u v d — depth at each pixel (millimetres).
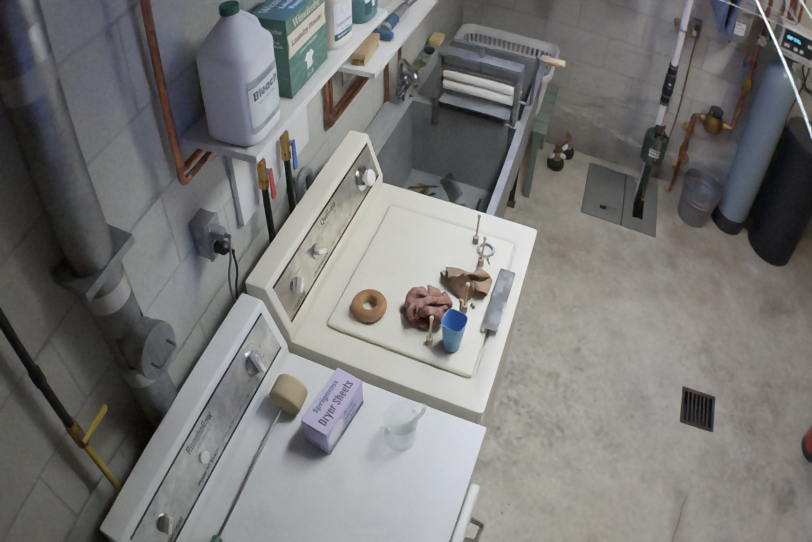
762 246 3126
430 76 2674
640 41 3067
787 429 2400
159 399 1244
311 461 1395
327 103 1919
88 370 1117
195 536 1250
